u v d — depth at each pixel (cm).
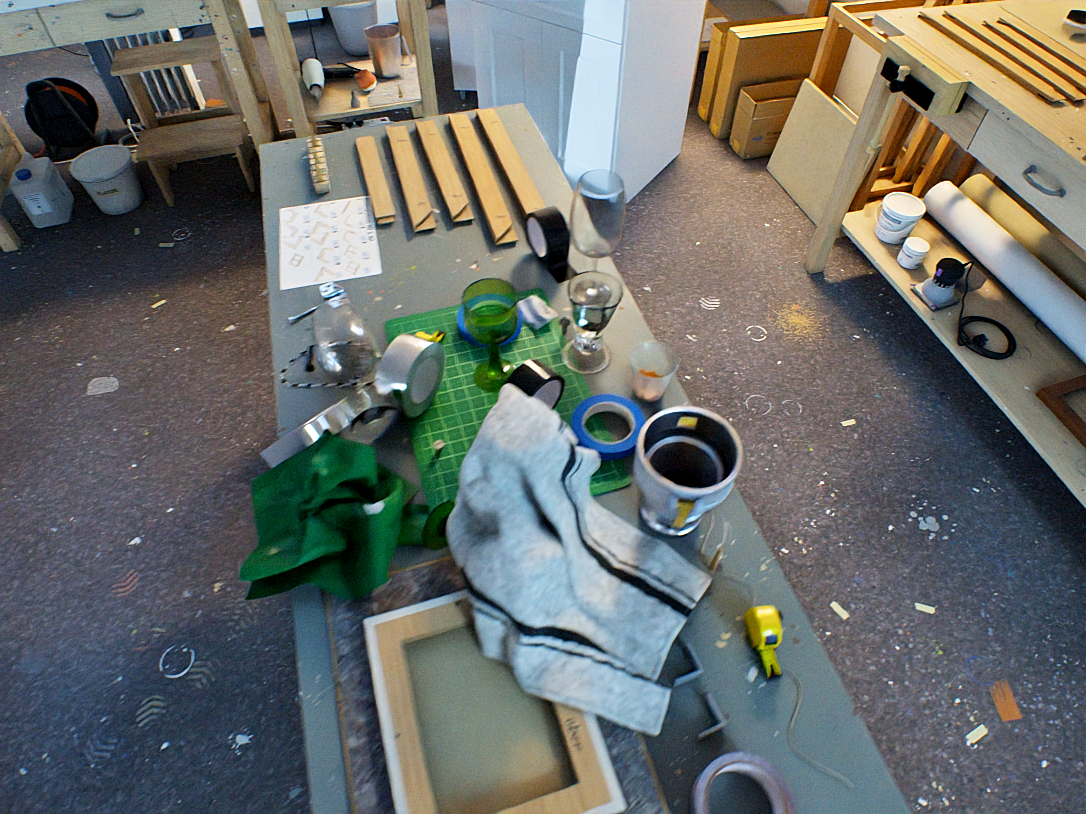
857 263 254.6
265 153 155.0
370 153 152.5
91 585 173.4
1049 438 177.9
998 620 169.6
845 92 315.3
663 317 235.6
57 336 228.3
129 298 240.0
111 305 237.7
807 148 266.1
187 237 261.2
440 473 101.8
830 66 292.9
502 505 82.5
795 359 224.2
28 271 249.0
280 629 167.3
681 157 297.1
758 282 247.3
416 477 101.6
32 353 223.4
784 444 203.1
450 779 75.7
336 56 354.9
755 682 83.6
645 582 89.0
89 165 258.5
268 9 221.2
